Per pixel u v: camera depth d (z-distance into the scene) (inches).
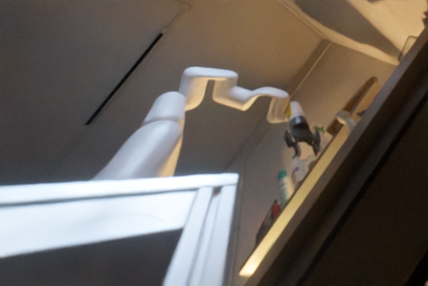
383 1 20.32
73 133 63.22
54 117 60.54
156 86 69.63
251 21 77.85
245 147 84.91
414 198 17.02
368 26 31.16
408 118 12.12
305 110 62.87
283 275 12.16
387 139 12.30
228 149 85.59
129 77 64.97
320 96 60.83
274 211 32.92
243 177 67.92
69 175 65.15
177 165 78.40
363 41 43.06
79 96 61.84
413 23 20.29
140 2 62.85
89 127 63.79
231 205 7.19
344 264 14.96
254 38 79.75
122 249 5.53
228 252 48.83
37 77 57.17
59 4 55.77
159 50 67.68
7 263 4.57
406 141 14.74
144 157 13.06
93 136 65.48
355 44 52.64
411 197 16.78
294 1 55.49
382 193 14.94
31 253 4.72
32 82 56.98
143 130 15.14
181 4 66.99
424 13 17.28
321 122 51.84
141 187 6.85
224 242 6.01
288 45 86.32
